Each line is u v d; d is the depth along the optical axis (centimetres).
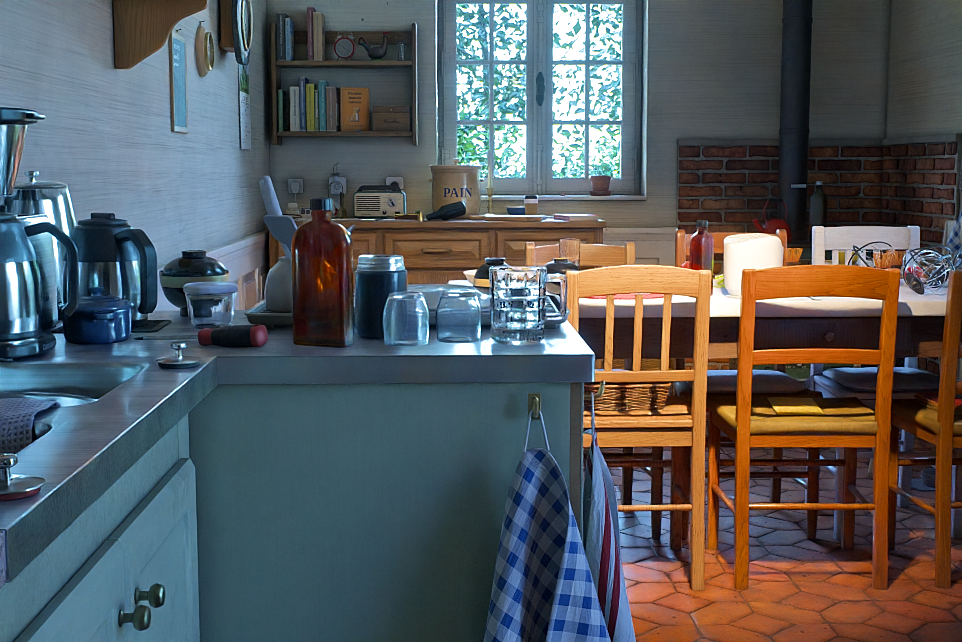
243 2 473.2
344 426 179.9
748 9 612.1
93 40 304.4
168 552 158.1
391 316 194.3
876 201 622.0
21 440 130.5
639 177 636.0
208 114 453.1
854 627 320.2
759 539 396.6
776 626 320.8
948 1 542.9
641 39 628.4
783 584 353.3
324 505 181.1
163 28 322.6
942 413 346.7
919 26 576.0
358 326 195.9
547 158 632.1
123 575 133.1
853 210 622.9
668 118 616.8
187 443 177.2
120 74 329.7
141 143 352.3
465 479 181.3
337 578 182.4
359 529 181.7
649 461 382.3
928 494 451.3
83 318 187.7
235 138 511.8
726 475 393.5
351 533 181.7
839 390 394.5
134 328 205.4
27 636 106.5
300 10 605.7
